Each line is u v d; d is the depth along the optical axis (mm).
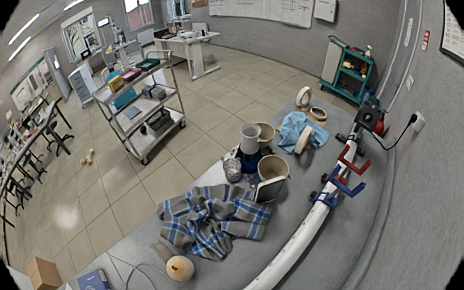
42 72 2415
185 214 470
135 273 329
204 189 518
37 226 847
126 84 1126
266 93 2402
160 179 1506
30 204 1022
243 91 2452
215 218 452
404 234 200
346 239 373
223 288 323
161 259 372
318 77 2812
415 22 323
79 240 971
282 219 449
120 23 4109
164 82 2852
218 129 1922
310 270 334
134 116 1380
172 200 499
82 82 2257
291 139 617
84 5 2379
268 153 596
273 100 2276
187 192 521
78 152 1781
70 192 1333
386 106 995
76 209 1200
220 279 341
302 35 2483
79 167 1596
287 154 607
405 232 201
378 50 1555
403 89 629
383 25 1198
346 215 426
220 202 443
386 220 336
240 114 2086
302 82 2659
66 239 924
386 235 284
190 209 480
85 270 284
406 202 271
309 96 775
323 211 410
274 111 2110
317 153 602
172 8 4589
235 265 368
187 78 2869
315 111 775
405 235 194
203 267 364
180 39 2419
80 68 2076
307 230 380
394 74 946
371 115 459
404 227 218
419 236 135
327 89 2530
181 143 1803
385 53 1478
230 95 2388
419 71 377
